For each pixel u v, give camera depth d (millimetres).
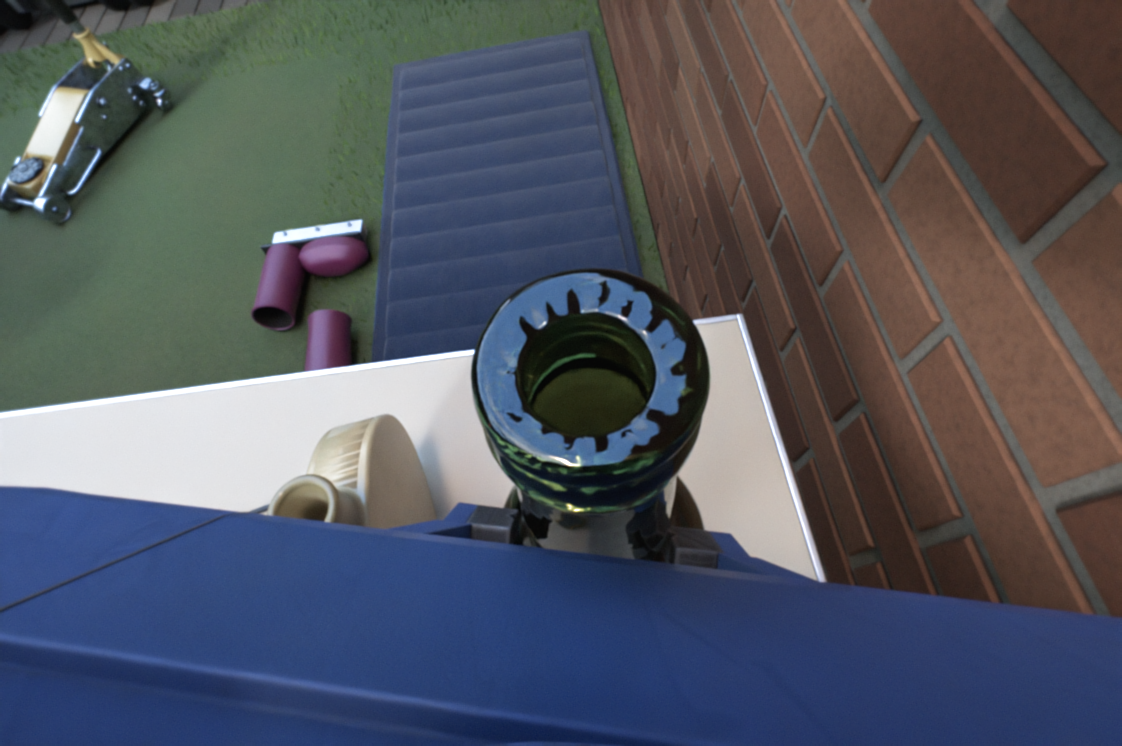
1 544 62
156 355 1287
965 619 62
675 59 868
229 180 1547
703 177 801
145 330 1328
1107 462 239
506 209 1311
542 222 1276
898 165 359
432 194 1369
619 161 1372
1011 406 286
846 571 502
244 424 349
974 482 321
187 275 1395
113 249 1480
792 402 581
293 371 1212
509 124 1450
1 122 1855
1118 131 216
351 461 220
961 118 295
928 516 368
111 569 58
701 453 300
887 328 387
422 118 1512
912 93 337
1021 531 291
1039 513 280
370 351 1208
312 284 1323
